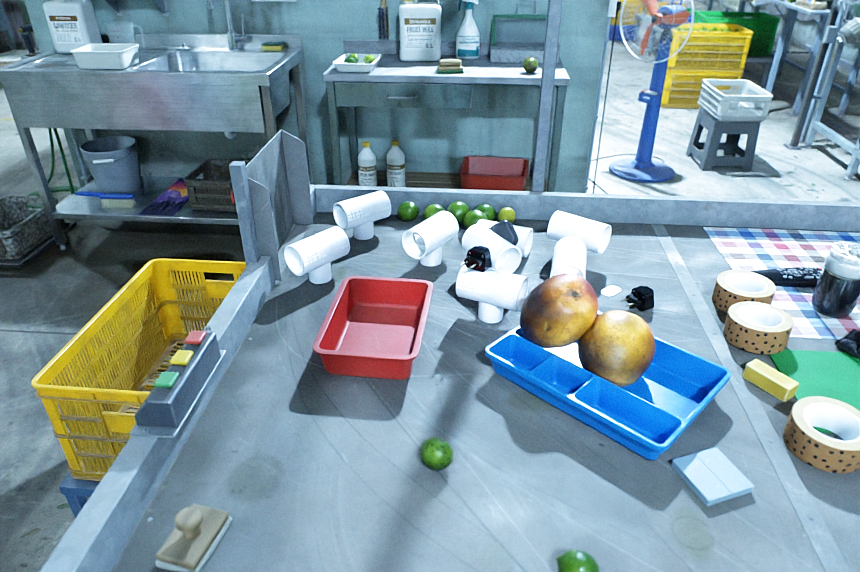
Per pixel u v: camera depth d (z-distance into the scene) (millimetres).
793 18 5830
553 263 1282
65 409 1521
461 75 2540
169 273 1922
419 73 2573
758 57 5373
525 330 1091
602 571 778
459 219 1611
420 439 974
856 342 1161
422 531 830
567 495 880
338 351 1067
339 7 2852
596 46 2839
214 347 1008
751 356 1151
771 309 1190
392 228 1619
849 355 1145
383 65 2709
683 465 908
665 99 5152
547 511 857
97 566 748
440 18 2698
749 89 3954
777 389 1045
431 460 899
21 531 1662
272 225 1309
